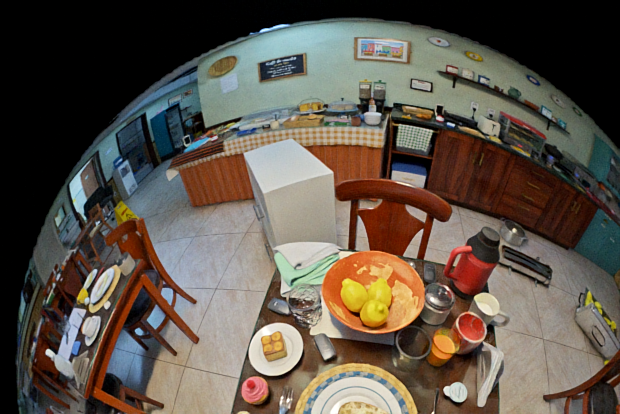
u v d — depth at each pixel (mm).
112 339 789
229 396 1425
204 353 1526
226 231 1977
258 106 1568
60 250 1325
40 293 1137
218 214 2101
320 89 1421
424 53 756
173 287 1383
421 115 1335
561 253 2018
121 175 2188
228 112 1559
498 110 1208
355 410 580
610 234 1499
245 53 632
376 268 685
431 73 1039
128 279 806
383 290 645
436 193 2006
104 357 746
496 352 554
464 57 616
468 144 1425
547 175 1335
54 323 1728
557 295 1766
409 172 1914
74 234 1659
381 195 902
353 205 948
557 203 1557
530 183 1518
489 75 758
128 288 815
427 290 644
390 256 660
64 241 1395
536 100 746
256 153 1239
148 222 2229
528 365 1511
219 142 1445
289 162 1135
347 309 674
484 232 547
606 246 1691
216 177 1851
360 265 679
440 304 628
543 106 740
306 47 771
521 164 1380
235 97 1362
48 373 906
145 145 2670
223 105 1432
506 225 2006
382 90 1219
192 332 1470
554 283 1820
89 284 821
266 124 1411
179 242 1973
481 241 564
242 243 1899
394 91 1382
